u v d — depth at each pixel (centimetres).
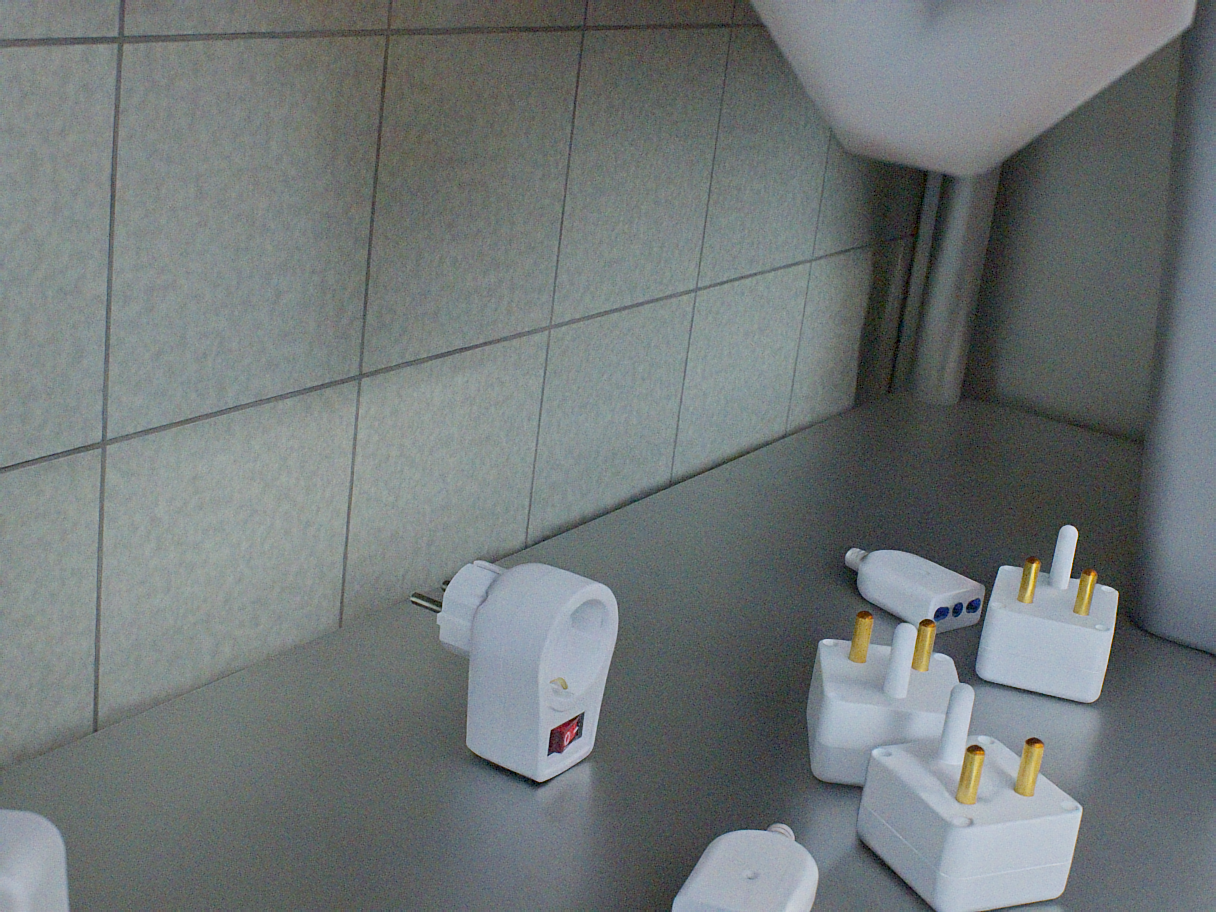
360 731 71.4
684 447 110.3
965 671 84.0
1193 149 82.6
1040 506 108.5
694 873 60.4
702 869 60.6
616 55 92.3
